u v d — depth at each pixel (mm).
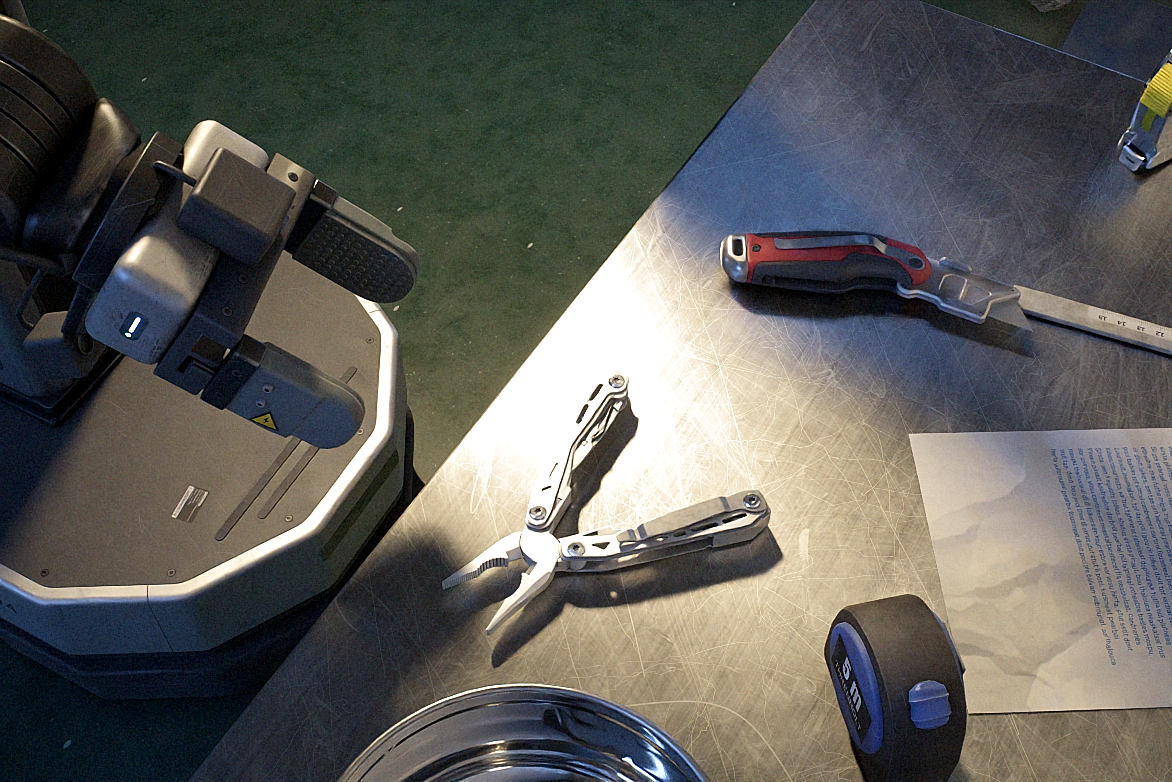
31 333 608
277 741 568
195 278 524
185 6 2217
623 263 735
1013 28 2218
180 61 2132
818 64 839
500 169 1996
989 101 821
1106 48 2113
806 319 713
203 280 527
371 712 576
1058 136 803
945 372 693
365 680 585
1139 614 610
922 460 659
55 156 525
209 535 1308
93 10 2207
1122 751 571
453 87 2104
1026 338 708
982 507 643
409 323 1814
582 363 693
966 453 662
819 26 862
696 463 657
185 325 529
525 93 2099
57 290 1315
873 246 717
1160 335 704
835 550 629
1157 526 639
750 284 727
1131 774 565
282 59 2139
